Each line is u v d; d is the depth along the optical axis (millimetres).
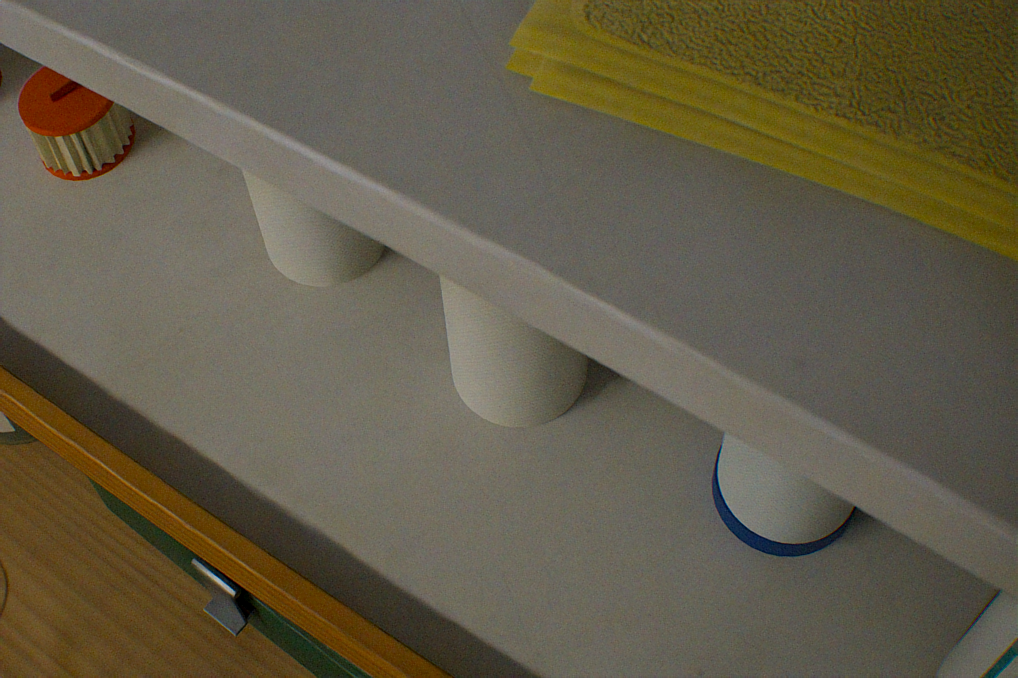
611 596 534
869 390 216
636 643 522
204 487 586
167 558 1011
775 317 226
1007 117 232
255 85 270
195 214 667
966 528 206
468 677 525
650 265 235
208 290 642
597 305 233
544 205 245
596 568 542
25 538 1036
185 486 587
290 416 599
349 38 274
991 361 215
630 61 251
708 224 238
